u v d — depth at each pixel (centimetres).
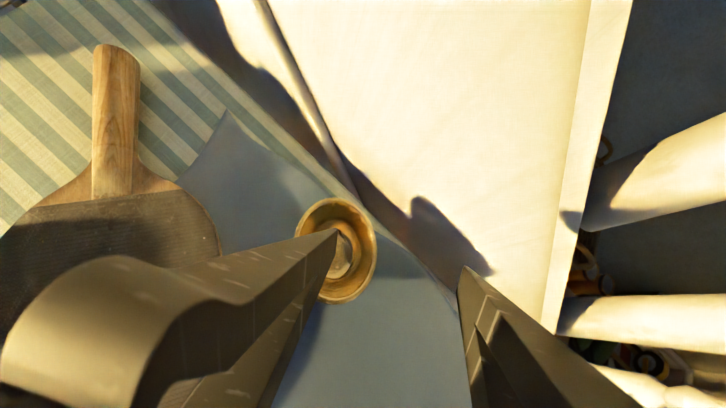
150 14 26.2
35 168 20.5
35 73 22.1
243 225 23.5
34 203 19.9
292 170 25.8
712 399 22.7
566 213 15.2
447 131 18.2
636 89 79.4
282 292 6.3
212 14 26.9
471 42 13.5
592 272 120.2
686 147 12.2
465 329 8.7
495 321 7.0
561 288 19.6
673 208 13.3
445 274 33.0
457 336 26.2
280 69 25.8
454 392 24.8
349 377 22.7
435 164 21.1
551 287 20.2
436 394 24.3
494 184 18.7
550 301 21.4
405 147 21.9
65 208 19.0
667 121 79.8
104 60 21.0
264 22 21.2
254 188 24.5
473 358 7.9
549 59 11.9
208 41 31.3
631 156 14.5
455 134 17.9
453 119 17.2
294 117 30.5
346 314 23.9
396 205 29.2
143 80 24.4
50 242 18.3
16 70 21.8
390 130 21.7
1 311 16.8
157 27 26.0
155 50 25.4
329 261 9.9
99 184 19.6
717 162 11.3
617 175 14.7
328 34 19.1
